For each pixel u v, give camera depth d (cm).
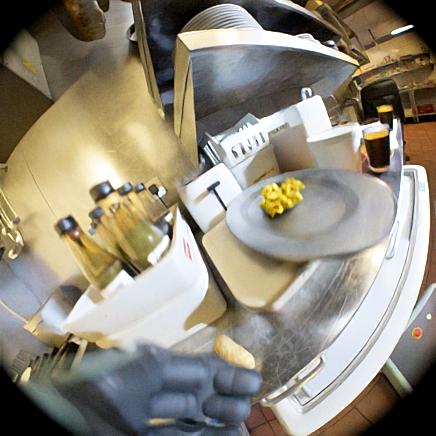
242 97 49.3
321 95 69.3
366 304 15.0
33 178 28.9
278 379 6.8
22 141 21.9
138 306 10.5
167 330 13.7
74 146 35.4
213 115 53.1
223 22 13.7
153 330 12.8
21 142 21.7
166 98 44.8
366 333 10.9
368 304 14.6
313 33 28.8
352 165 19.6
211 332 15.3
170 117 47.4
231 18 13.0
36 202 31.3
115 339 10.1
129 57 33.2
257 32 13.3
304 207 15.7
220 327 15.5
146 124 44.8
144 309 10.9
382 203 7.1
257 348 10.8
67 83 25.4
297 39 16.2
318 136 25.4
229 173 31.4
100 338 9.7
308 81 57.8
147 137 46.2
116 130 41.0
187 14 14.8
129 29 24.3
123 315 10.1
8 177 20.8
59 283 39.6
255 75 32.8
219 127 55.3
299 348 8.6
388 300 11.8
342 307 9.2
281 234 13.8
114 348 56.2
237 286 12.5
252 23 14.1
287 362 7.9
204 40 11.6
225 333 14.3
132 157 45.8
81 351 14.8
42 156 29.3
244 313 15.8
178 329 14.4
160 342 13.9
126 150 44.4
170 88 44.1
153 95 40.6
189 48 11.5
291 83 53.1
